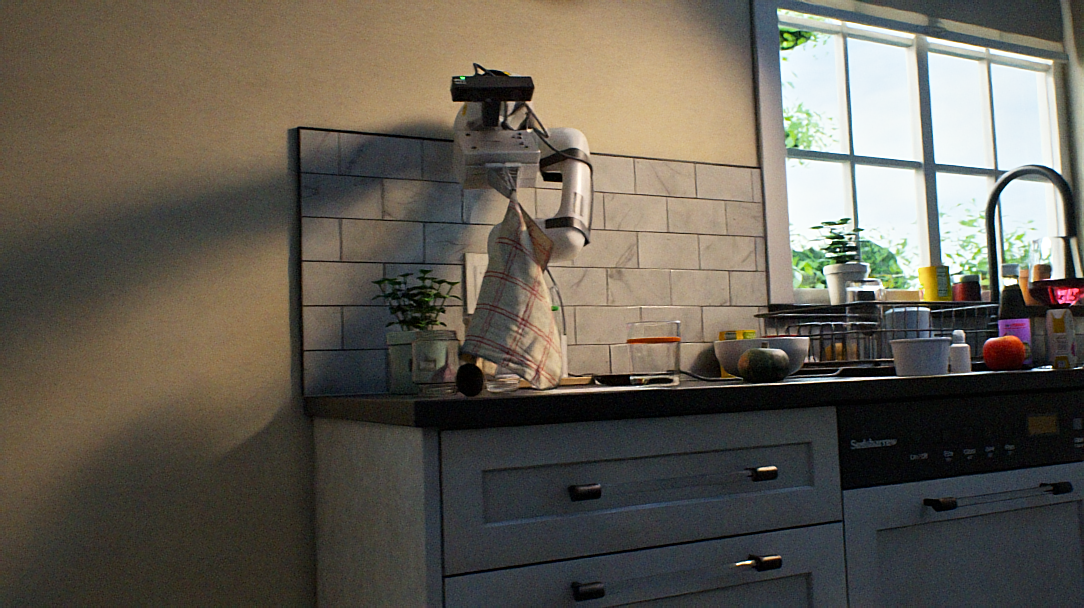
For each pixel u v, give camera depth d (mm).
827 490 1285
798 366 1415
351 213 1623
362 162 1640
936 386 1367
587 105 1872
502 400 1048
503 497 1070
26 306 1391
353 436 1309
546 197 1802
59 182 1425
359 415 1218
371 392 1612
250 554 1505
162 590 1442
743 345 1395
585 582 1103
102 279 1441
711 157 2005
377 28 1682
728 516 1204
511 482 1077
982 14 2567
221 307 1518
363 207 1633
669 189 1937
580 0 1886
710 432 1203
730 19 2062
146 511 1441
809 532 1265
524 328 1251
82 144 1444
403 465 1089
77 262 1427
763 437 1242
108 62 1471
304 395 1559
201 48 1538
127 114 1477
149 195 1482
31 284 1396
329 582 1448
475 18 1774
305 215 1585
